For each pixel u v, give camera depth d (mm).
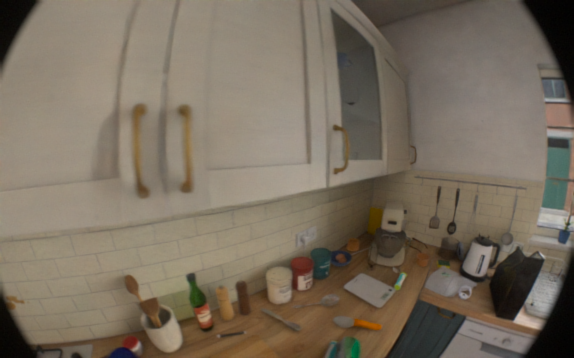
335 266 963
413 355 601
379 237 923
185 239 562
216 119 298
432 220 1014
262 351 432
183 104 250
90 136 174
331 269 937
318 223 992
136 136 183
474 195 764
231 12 276
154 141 233
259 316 615
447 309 490
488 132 655
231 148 322
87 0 108
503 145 583
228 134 316
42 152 123
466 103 742
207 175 292
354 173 580
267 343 482
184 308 557
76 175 164
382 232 1049
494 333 283
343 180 541
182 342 438
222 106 302
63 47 112
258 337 491
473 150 756
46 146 127
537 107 351
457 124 821
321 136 458
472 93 692
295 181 417
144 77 206
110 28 153
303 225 916
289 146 406
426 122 1000
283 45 366
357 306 630
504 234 565
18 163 95
